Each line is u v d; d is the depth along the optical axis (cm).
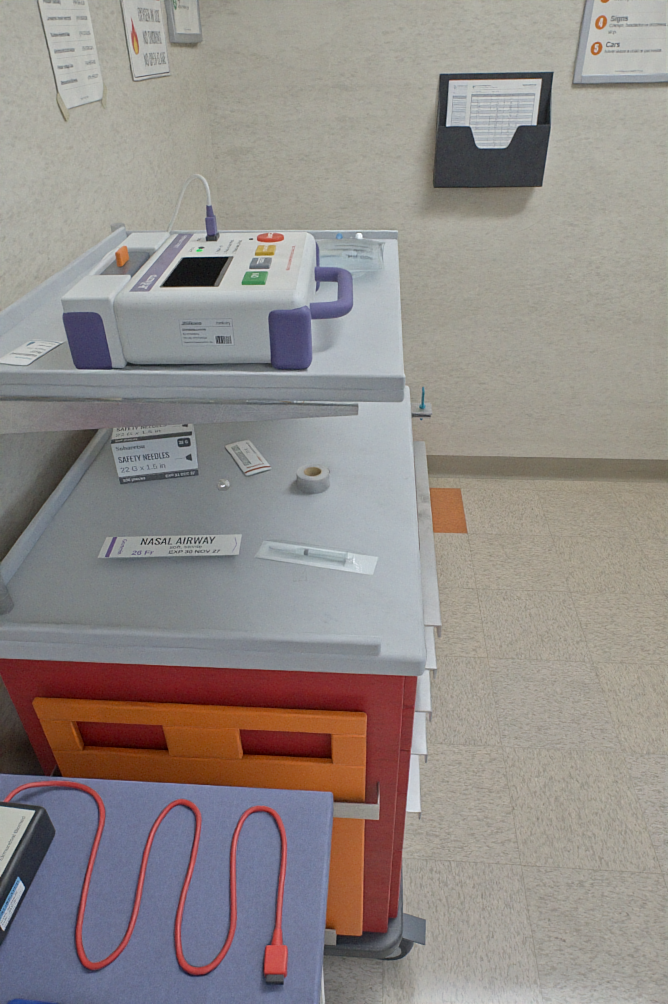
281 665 78.4
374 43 196.5
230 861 60.3
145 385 66.5
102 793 66.4
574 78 196.7
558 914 140.0
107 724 90.7
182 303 65.2
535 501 264.0
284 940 55.3
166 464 106.7
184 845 61.9
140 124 151.7
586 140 206.9
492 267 230.7
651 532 246.3
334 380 64.7
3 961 54.4
